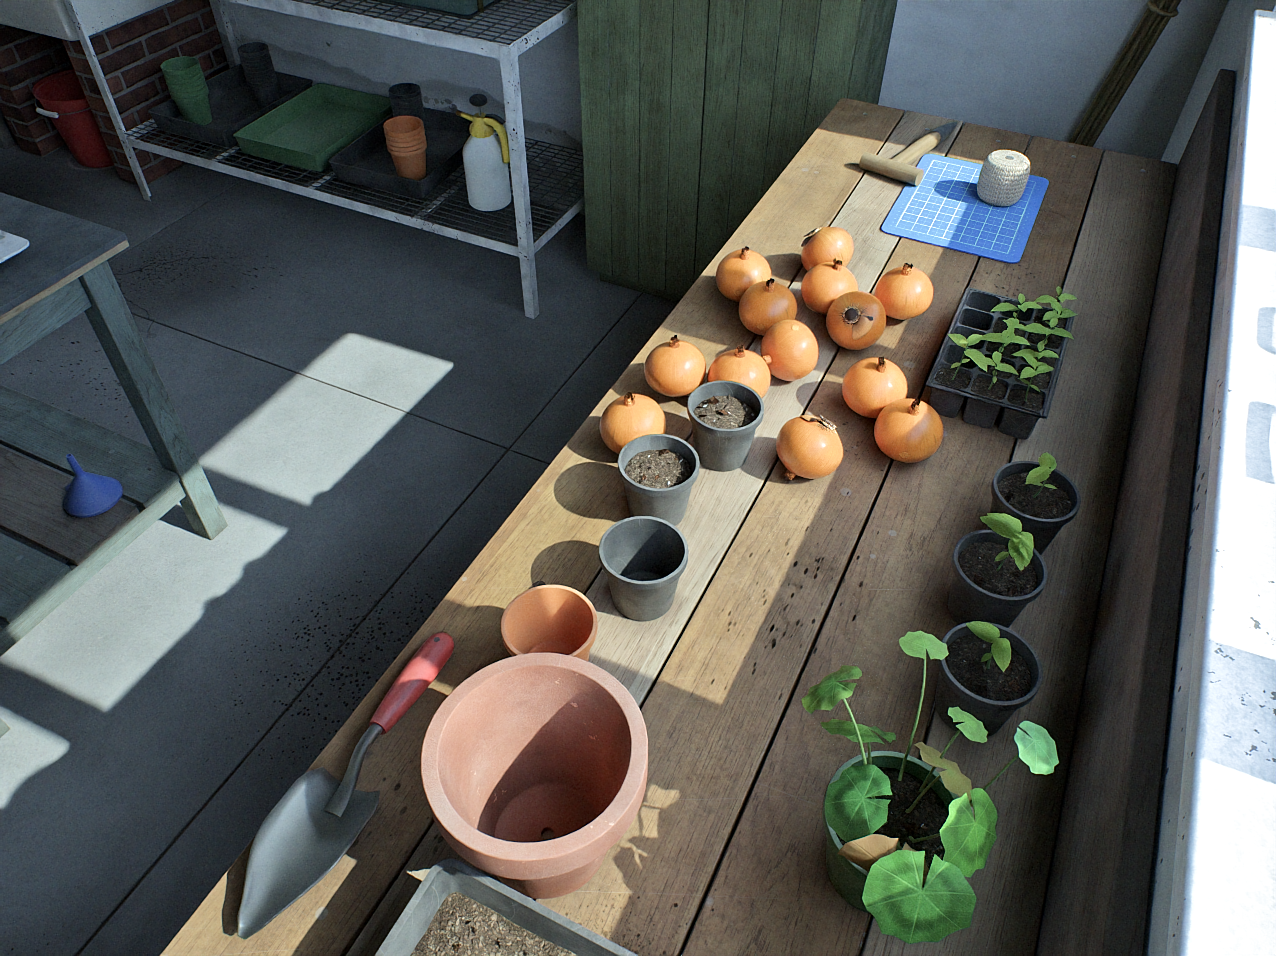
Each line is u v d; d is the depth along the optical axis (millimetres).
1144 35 2088
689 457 1052
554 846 652
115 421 2500
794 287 1408
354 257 3066
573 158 3117
